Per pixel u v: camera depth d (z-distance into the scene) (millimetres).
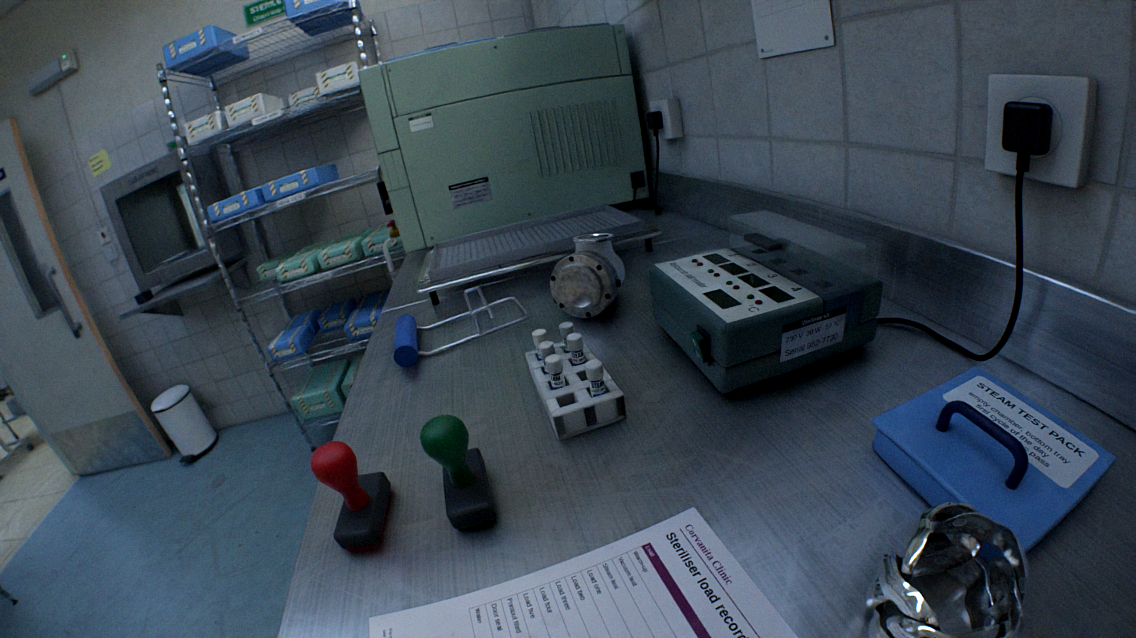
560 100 878
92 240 1460
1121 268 171
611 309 526
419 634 189
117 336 1674
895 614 146
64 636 756
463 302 638
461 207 921
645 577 207
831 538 198
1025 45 194
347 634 189
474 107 843
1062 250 218
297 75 1518
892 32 313
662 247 711
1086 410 195
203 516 1392
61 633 763
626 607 192
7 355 1297
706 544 218
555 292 511
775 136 559
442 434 247
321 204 1772
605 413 328
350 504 256
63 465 1798
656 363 401
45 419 1489
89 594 948
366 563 237
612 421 333
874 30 332
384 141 824
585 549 232
